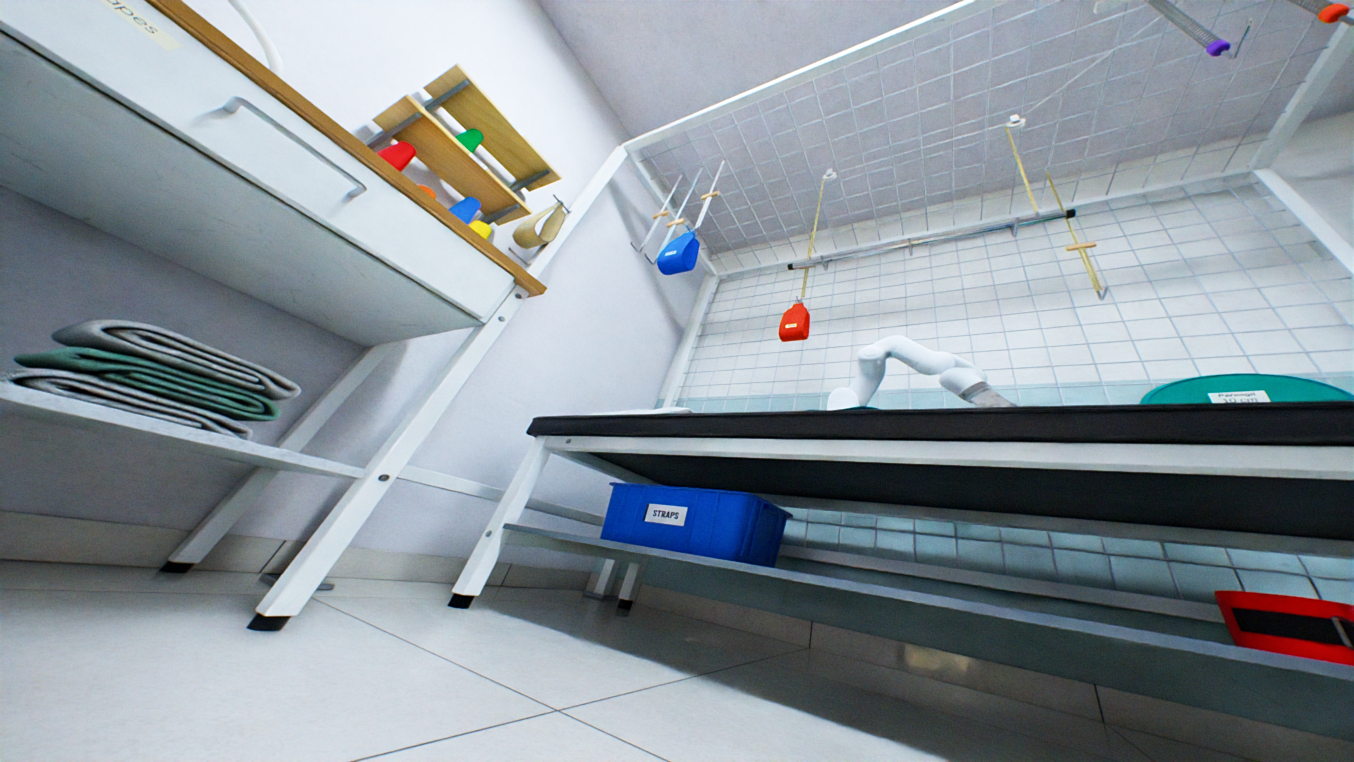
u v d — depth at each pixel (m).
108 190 0.590
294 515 0.897
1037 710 0.867
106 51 0.431
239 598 0.633
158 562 0.733
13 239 0.645
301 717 0.330
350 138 0.605
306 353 0.934
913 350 1.192
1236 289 1.227
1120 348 1.322
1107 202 1.619
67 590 0.529
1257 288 1.208
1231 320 1.241
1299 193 1.393
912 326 1.711
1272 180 1.379
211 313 0.816
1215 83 1.489
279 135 0.543
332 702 0.363
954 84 1.625
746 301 2.278
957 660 1.019
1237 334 1.212
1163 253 1.459
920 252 1.958
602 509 1.694
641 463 1.210
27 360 0.512
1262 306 1.230
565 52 1.708
